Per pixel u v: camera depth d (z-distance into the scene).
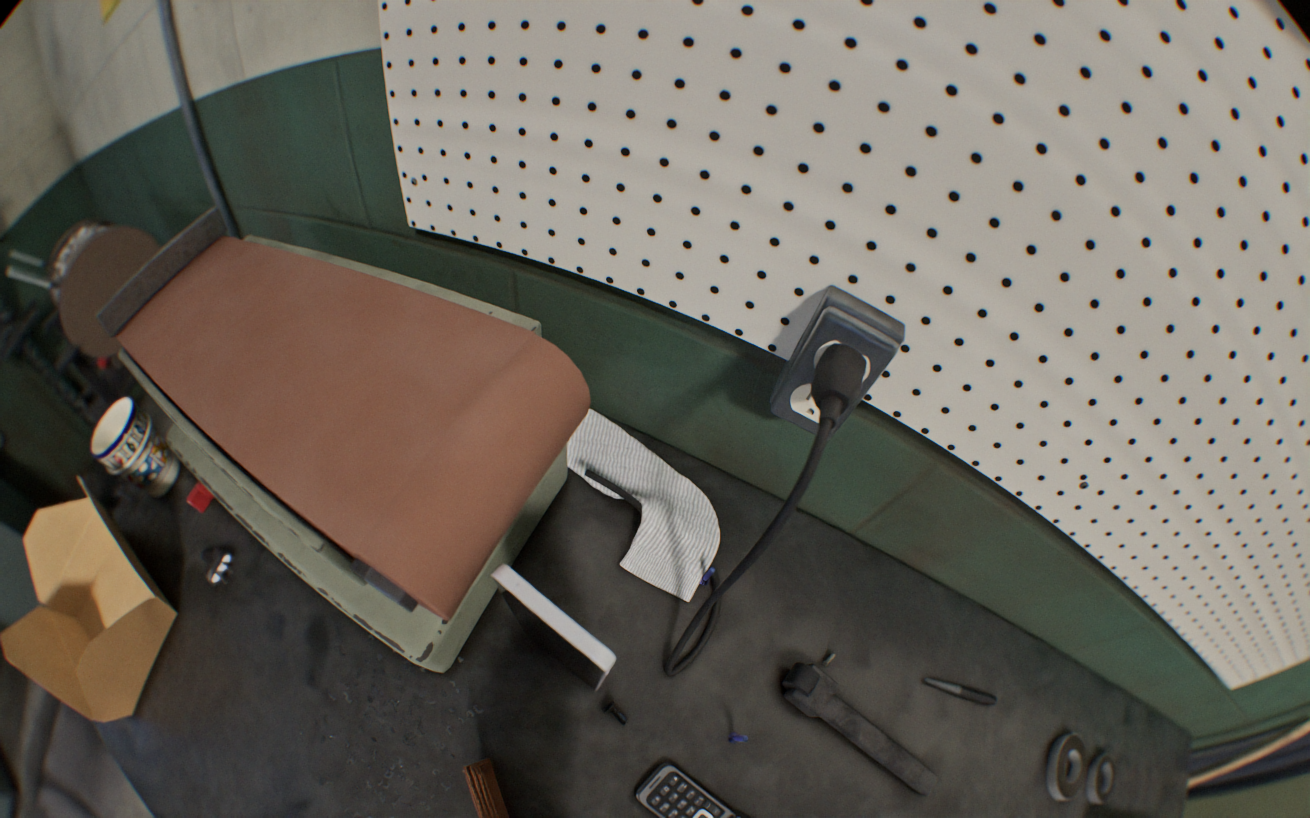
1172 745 0.375
